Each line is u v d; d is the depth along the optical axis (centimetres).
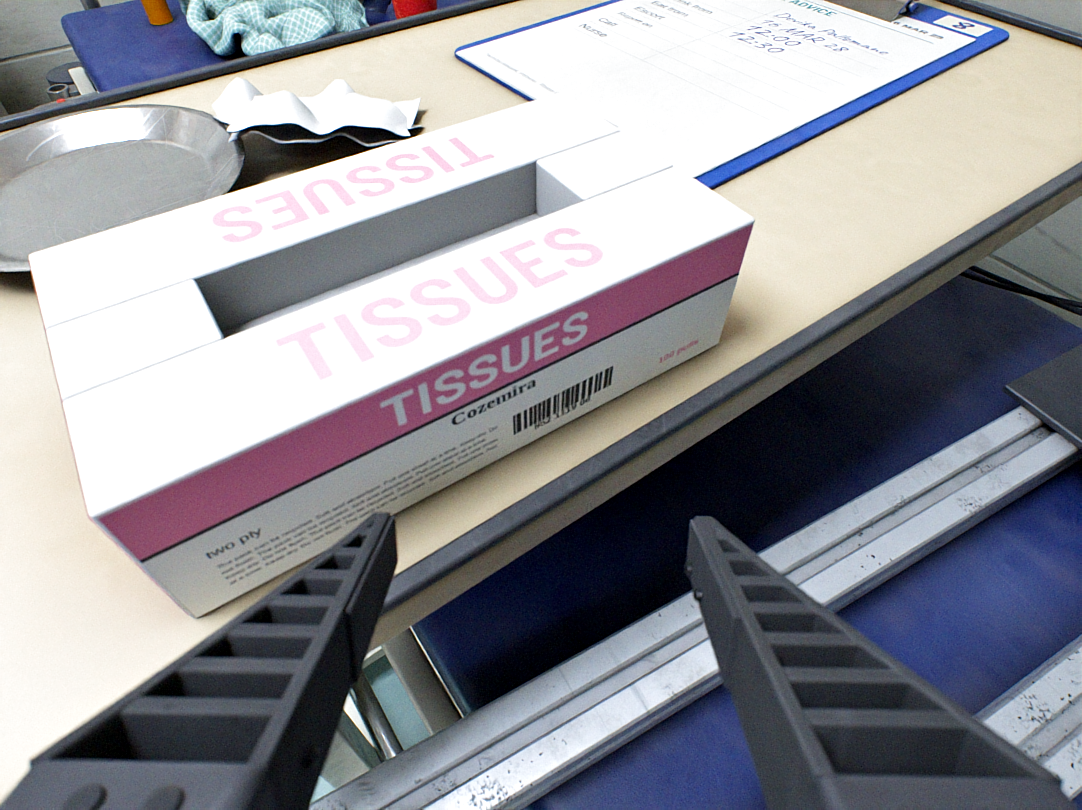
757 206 33.0
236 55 88.7
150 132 36.8
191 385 17.1
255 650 10.9
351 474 18.8
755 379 24.7
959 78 42.6
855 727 9.1
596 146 25.2
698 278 22.4
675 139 36.6
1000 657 36.0
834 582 34.6
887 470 44.1
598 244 21.1
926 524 36.8
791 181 34.6
